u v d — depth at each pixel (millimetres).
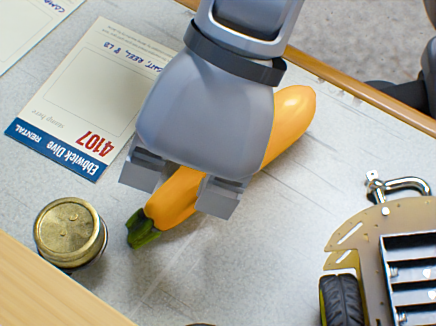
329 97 763
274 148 702
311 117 710
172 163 744
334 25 1942
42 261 434
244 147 566
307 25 1949
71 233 665
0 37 822
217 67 547
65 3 835
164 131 563
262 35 583
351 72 1879
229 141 564
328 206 712
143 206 726
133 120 765
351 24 1940
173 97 555
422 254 598
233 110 556
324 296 610
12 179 749
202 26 542
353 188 718
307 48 1918
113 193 734
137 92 779
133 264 702
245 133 562
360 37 1921
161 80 556
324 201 715
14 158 759
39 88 793
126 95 778
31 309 422
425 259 590
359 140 739
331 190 719
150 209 694
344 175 725
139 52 800
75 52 806
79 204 675
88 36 814
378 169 725
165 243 708
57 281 428
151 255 704
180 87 552
